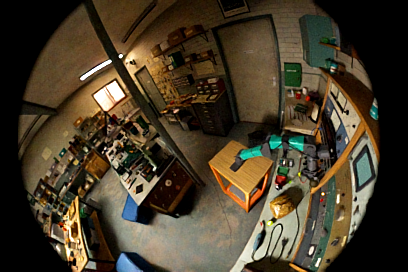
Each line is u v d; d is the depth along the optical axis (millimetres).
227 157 1017
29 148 1057
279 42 1015
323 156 340
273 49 1192
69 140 2402
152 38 1935
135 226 1593
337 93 319
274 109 1942
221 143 2388
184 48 1869
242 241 1035
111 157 1856
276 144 514
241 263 421
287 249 369
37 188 1188
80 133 2718
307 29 477
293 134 932
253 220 1182
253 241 503
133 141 2068
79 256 528
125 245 1315
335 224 167
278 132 2010
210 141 2549
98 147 3330
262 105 2047
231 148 1073
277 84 1554
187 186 1674
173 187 1352
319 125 624
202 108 2172
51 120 1757
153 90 3657
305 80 1151
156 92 3656
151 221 1612
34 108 659
